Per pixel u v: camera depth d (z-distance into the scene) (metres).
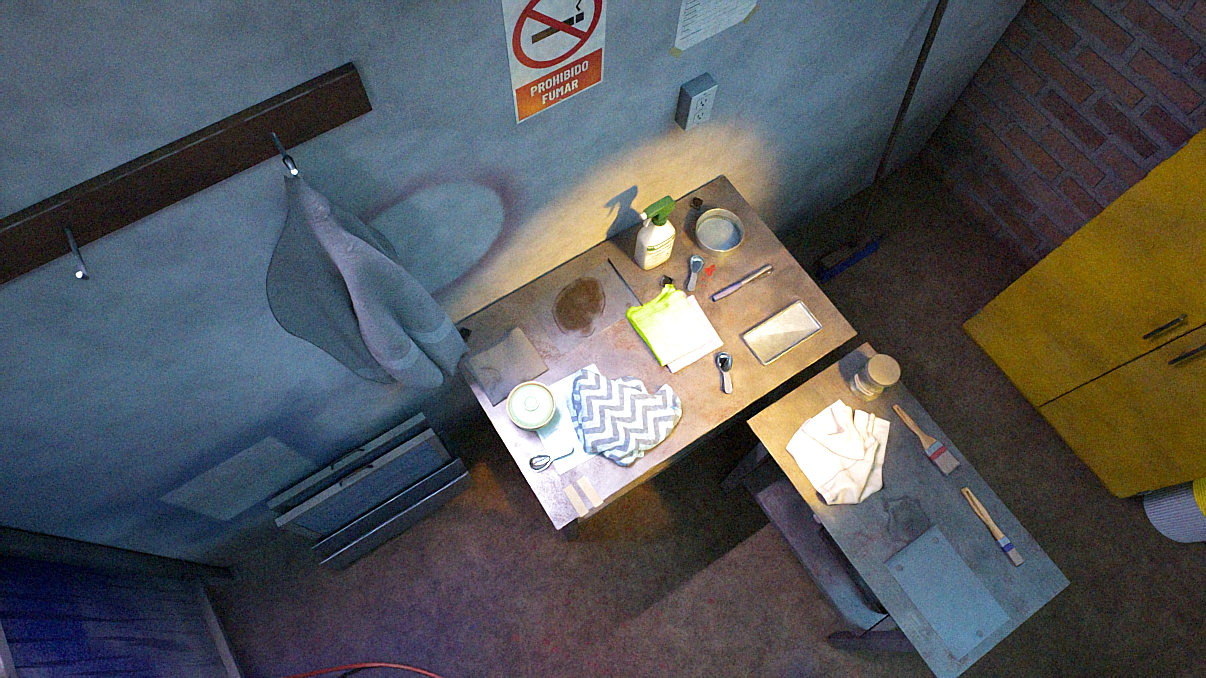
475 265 1.765
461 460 2.649
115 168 0.984
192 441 1.684
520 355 1.893
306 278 1.343
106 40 0.844
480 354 1.909
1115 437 2.452
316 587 2.482
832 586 2.231
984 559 1.786
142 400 1.447
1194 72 2.093
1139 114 2.290
